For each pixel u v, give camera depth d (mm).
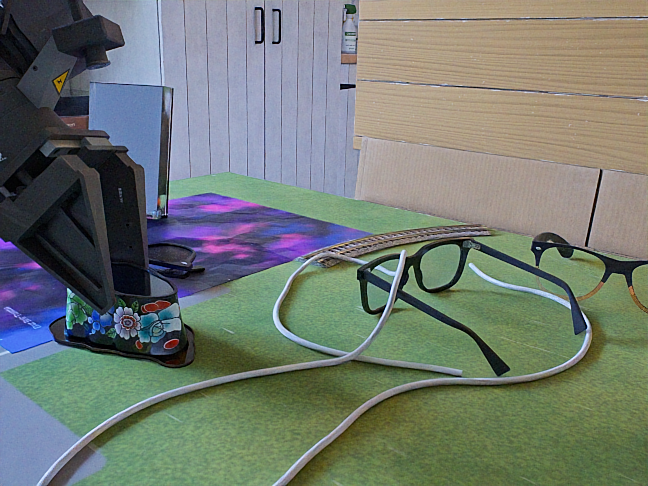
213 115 2324
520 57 1074
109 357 434
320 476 320
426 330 490
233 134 2417
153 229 732
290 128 2649
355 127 1334
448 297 557
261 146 2543
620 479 325
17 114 425
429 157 1157
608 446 352
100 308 427
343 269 619
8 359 427
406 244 705
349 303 537
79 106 2522
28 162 408
